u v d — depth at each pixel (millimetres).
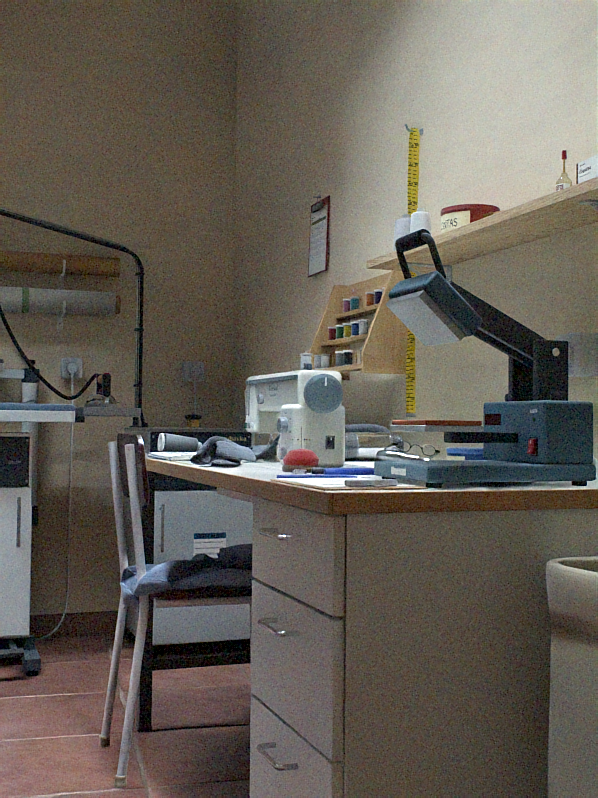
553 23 2049
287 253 3576
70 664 3481
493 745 1481
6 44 3910
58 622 3919
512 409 1658
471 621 1474
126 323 4043
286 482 1568
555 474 1569
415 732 1439
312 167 3353
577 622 1343
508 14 2212
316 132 3323
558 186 1850
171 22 4134
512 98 2190
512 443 1656
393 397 2727
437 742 1451
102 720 2837
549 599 1404
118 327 4032
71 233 3798
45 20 3962
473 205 2120
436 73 2527
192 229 4144
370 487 1456
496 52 2257
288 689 1570
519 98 2163
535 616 1510
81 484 3969
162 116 4112
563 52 2014
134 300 4056
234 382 4178
